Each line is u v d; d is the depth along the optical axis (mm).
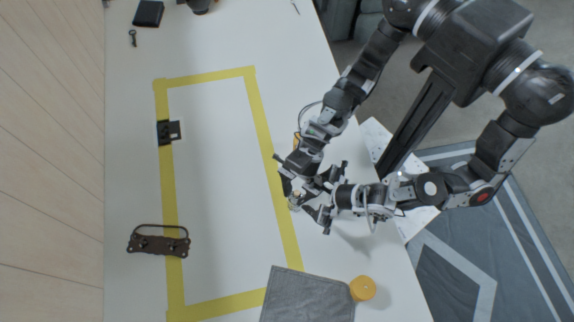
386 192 658
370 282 777
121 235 882
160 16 1221
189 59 1147
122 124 1030
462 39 617
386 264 859
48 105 737
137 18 1193
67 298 671
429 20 668
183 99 1074
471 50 615
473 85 654
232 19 1233
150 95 1079
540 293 1579
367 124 1412
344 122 732
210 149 997
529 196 1795
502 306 1552
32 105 679
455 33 621
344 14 1992
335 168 780
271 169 971
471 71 639
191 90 1090
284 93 1090
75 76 896
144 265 850
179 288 827
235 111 1057
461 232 1699
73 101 857
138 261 854
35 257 600
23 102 652
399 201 705
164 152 990
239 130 1027
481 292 1576
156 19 1195
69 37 907
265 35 1201
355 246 878
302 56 1160
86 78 963
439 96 785
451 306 1548
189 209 916
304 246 876
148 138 1010
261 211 916
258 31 1208
